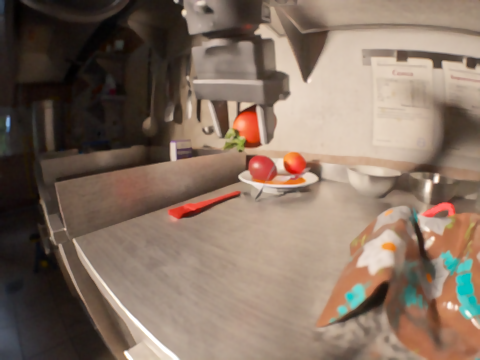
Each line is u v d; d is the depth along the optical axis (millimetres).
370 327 136
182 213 389
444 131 459
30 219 1939
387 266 115
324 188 597
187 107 951
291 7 485
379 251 136
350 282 141
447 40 379
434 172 498
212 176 662
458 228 156
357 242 250
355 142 638
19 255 1184
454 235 156
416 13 359
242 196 532
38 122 1288
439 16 324
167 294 190
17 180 2041
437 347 86
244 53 179
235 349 131
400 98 521
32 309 727
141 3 710
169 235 322
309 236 319
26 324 601
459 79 389
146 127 1100
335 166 674
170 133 1154
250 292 201
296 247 289
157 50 1039
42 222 1926
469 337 78
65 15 75
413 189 439
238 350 130
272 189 542
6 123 4524
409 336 100
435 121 471
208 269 240
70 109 2696
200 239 314
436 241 163
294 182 586
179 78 1044
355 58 576
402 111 526
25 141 2106
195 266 244
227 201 494
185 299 186
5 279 840
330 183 655
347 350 118
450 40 372
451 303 115
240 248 290
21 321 600
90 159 882
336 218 383
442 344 88
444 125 455
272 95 199
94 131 1972
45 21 1311
